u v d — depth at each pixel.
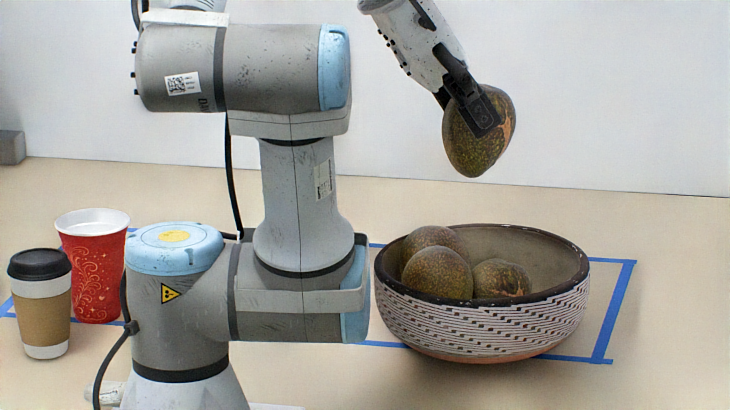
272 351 2.205
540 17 2.582
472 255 2.280
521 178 2.660
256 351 2.206
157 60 1.757
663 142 2.601
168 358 1.918
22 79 2.773
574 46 2.585
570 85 2.603
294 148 1.789
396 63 2.645
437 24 2.041
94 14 2.717
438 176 2.685
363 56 2.652
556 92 2.610
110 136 2.772
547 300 2.092
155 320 1.908
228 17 1.784
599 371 2.142
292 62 1.747
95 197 2.655
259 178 2.708
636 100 2.590
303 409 2.055
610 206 2.586
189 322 1.905
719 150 2.588
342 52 1.750
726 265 2.400
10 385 2.141
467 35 2.611
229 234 1.959
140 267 1.897
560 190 2.643
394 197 2.632
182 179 2.711
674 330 2.234
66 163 2.779
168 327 1.907
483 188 2.656
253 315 1.896
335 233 1.868
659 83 2.576
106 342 2.236
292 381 2.135
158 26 1.778
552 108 2.619
